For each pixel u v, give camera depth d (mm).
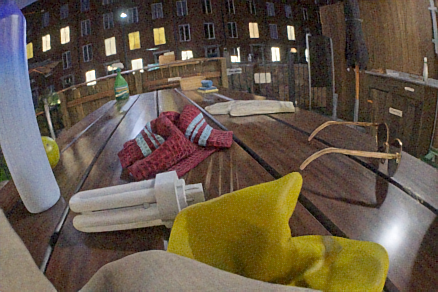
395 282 84
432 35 995
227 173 265
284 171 254
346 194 191
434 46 1028
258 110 515
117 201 162
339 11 2274
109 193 175
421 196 150
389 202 161
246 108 516
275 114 513
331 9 2405
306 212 179
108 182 272
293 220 173
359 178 213
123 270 104
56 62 4013
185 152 293
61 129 4930
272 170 265
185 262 96
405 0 1110
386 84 1551
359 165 240
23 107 170
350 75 2598
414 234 113
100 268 129
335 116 2772
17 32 133
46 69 4439
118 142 437
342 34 2440
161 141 315
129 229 182
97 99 2474
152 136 320
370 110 1902
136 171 254
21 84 161
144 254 108
